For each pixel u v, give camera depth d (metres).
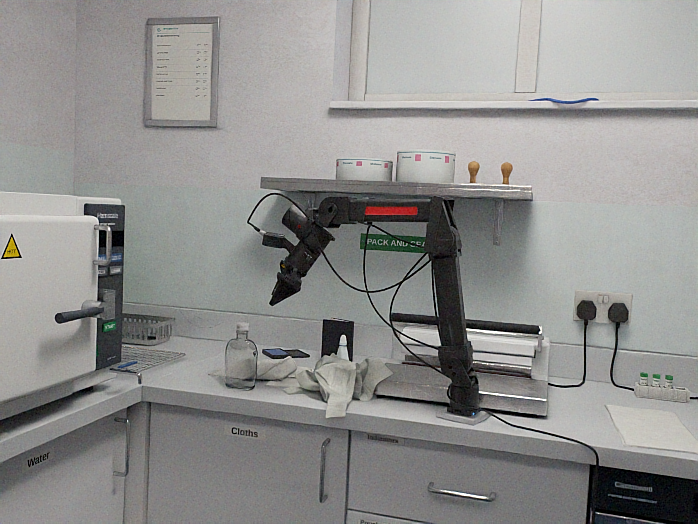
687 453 1.330
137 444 1.668
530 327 1.601
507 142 1.952
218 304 2.235
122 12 2.273
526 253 1.953
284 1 2.114
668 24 1.992
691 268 1.836
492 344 1.703
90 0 2.304
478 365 1.770
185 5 2.208
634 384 1.864
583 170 1.900
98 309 1.349
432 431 1.434
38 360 1.260
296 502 1.574
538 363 1.740
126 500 1.686
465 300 2.009
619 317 1.862
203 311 2.218
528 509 1.428
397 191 1.856
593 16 2.046
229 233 2.209
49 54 2.214
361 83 2.229
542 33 2.089
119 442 1.645
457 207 2.000
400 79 2.218
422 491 1.489
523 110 1.935
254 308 2.200
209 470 1.633
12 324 1.193
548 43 2.086
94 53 2.312
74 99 2.340
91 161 2.340
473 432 1.410
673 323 1.856
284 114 2.136
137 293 2.318
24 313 1.218
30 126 2.155
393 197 2.051
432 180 1.855
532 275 1.952
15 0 2.067
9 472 1.310
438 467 1.476
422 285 2.042
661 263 1.856
